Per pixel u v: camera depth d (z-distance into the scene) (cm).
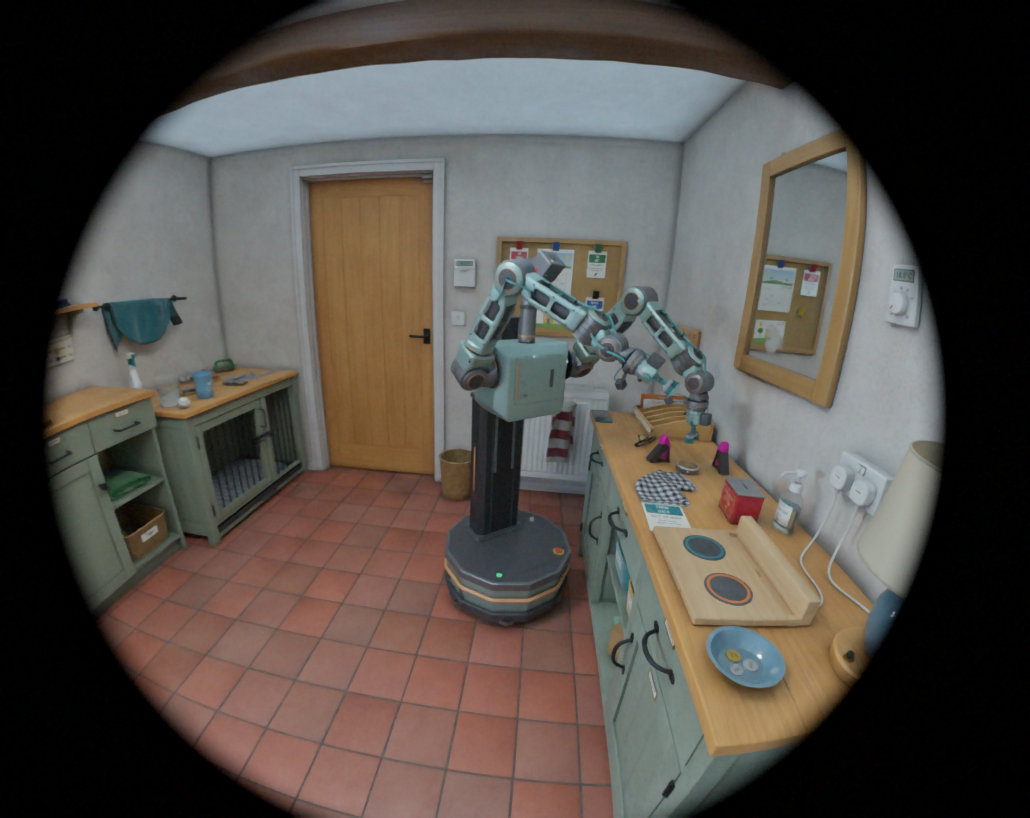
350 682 130.1
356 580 180.7
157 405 179.8
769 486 113.0
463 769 104.1
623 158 203.4
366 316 254.2
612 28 90.4
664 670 68.6
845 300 80.8
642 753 77.1
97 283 163.9
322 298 253.7
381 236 237.6
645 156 201.7
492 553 165.3
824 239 89.2
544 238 219.6
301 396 270.1
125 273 180.8
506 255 225.3
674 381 96.1
